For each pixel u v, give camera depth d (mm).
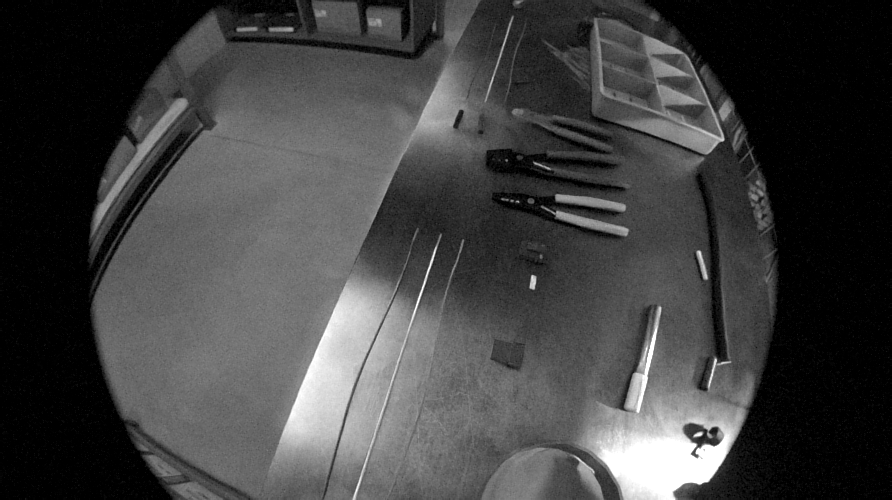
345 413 309
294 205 1504
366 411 313
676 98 524
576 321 361
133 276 1313
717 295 372
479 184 444
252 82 1941
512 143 482
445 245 399
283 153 1651
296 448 295
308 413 310
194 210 1480
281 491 277
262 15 2115
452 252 395
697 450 298
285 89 1901
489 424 312
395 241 400
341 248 1410
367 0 1897
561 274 387
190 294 1289
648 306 372
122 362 1138
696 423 311
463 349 344
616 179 441
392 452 298
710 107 496
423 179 445
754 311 373
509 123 502
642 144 499
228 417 1088
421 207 424
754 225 440
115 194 1283
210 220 1456
